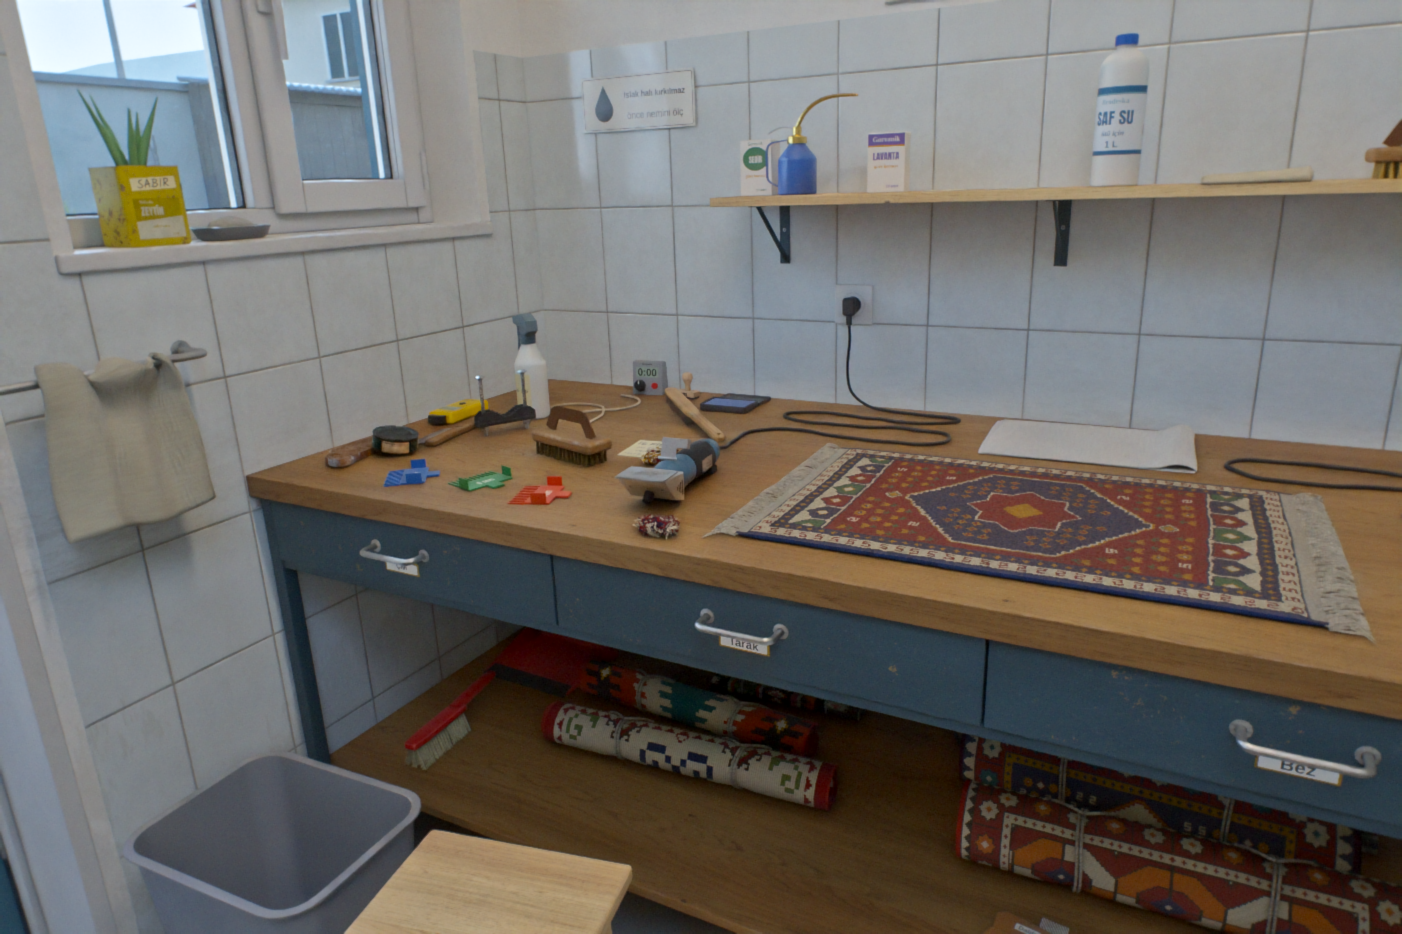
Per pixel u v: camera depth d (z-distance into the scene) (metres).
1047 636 1.026
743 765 1.690
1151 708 1.002
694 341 2.170
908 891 1.467
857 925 1.404
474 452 1.750
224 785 1.586
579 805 1.699
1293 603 1.014
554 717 1.854
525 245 2.267
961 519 1.296
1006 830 1.446
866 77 1.820
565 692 2.075
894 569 1.163
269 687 1.752
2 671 1.405
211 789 1.564
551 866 1.195
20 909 1.766
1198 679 0.961
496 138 2.136
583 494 1.488
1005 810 1.463
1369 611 1.012
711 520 1.354
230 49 1.699
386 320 1.906
